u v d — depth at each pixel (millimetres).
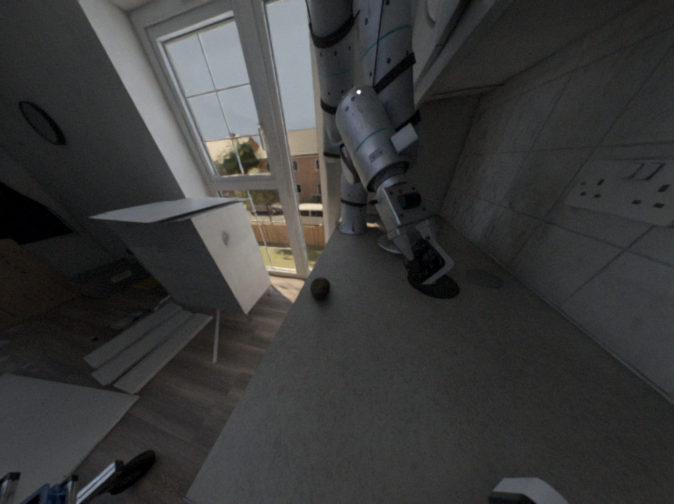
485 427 190
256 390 235
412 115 352
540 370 236
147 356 1118
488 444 179
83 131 1197
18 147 1479
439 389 224
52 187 1697
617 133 265
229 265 1061
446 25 276
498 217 492
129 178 1345
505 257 456
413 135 248
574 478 158
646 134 237
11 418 879
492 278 407
